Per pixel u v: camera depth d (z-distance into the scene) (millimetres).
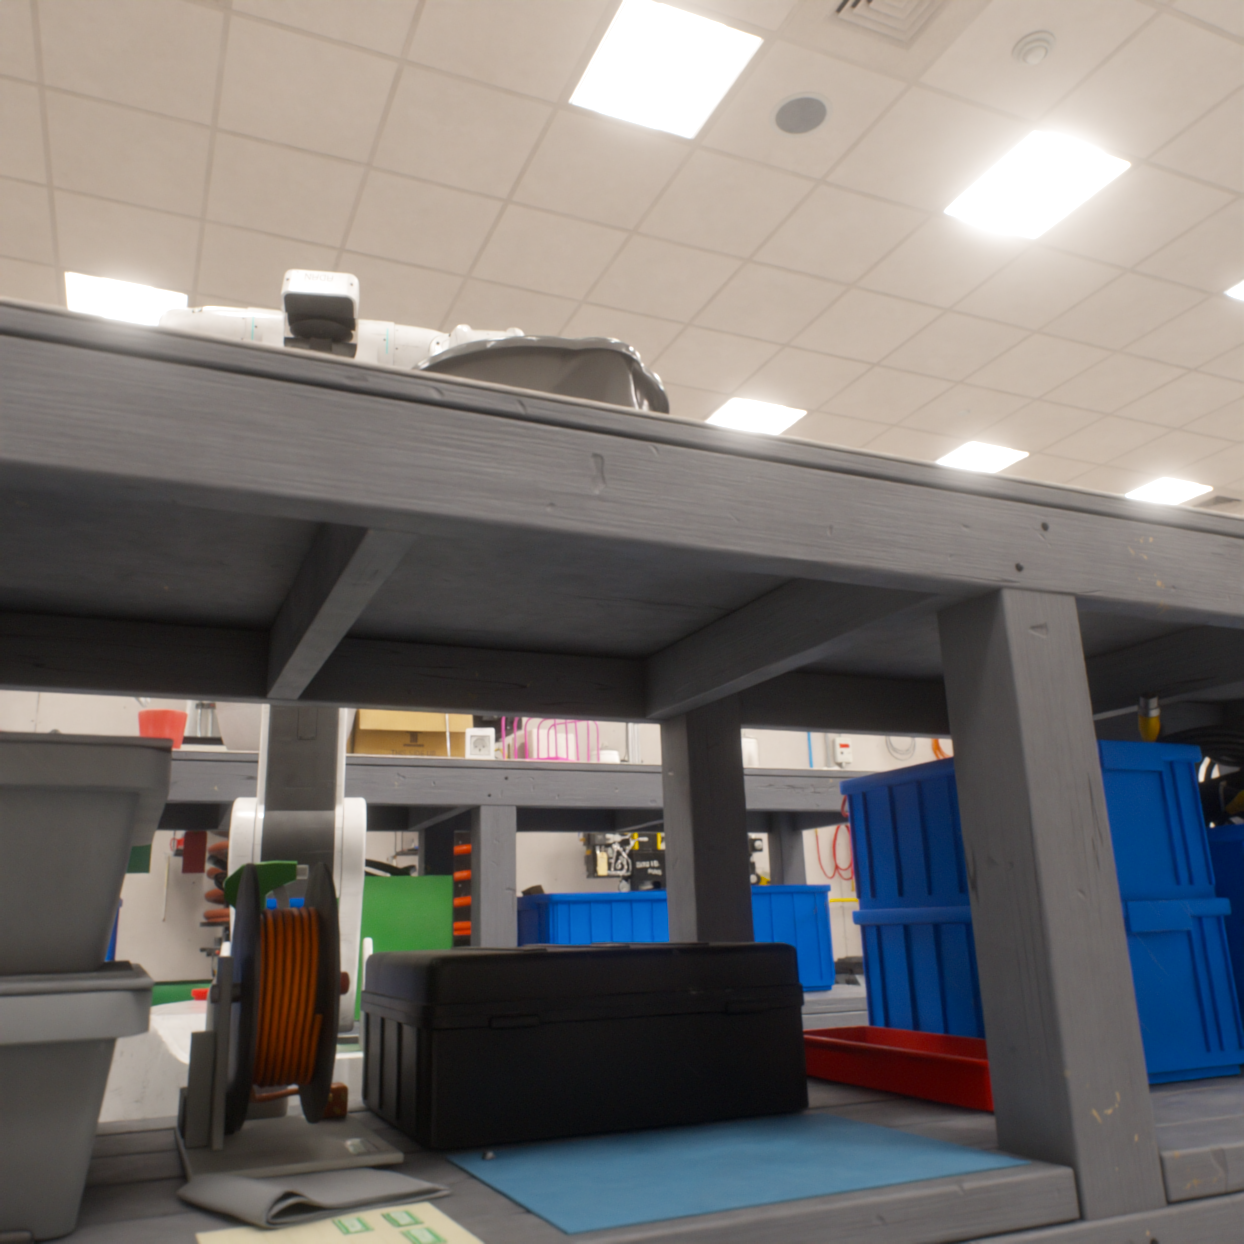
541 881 6353
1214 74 4121
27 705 5510
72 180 4510
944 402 6682
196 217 4762
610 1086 1038
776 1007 1126
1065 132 4398
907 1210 775
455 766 2547
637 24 3890
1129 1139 868
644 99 4164
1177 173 4665
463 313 5564
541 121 4257
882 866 1537
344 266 5144
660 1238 700
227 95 4080
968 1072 1111
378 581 903
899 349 6042
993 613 975
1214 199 4846
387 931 2481
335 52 3895
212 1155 914
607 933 2725
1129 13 3829
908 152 4490
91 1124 735
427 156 4430
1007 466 7658
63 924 761
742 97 4165
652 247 5069
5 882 750
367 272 5196
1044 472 7786
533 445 811
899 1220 771
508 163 4484
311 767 1683
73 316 697
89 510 966
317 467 738
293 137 4304
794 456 906
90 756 765
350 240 4952
